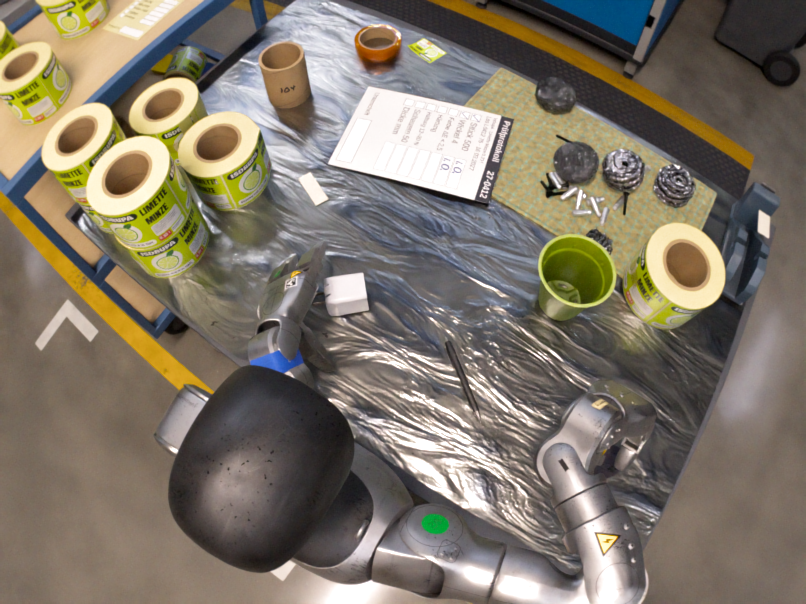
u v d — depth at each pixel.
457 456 0.778
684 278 0.857
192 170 0.848
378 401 0.810
